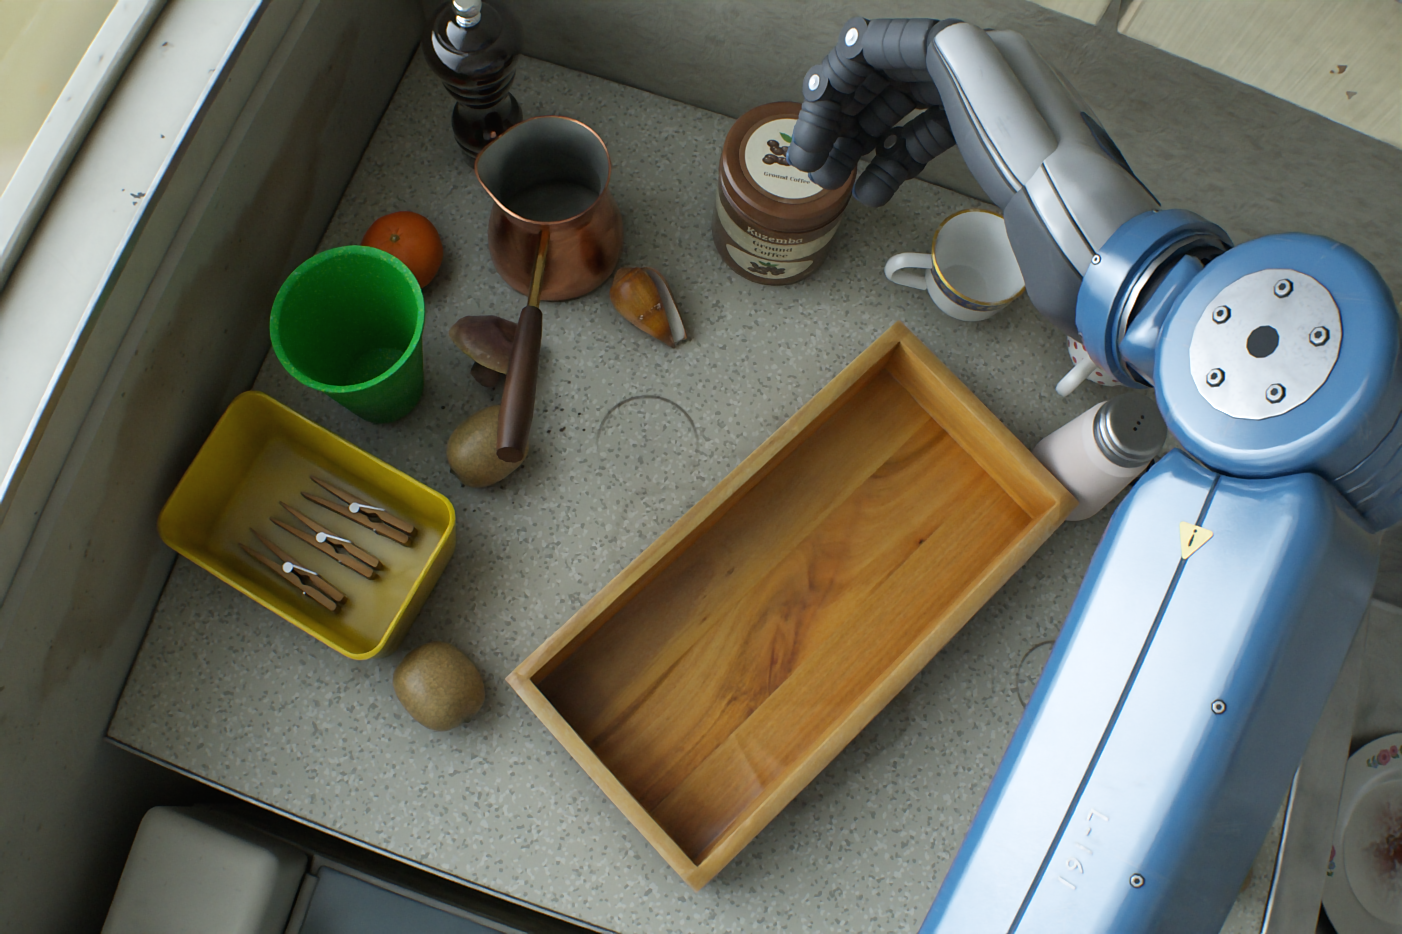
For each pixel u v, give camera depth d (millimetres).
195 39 552
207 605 637
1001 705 654
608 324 705
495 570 656
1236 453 312
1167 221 371
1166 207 692
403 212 683
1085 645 333
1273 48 208
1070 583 678
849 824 629
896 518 671
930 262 679
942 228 682
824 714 635
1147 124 627
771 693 636
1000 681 658
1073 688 331
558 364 695
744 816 595
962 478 682
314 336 626
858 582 658
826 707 636
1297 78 212
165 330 557
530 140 656
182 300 565
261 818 740
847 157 561
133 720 614
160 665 625
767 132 652
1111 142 438
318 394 679
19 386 492
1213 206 674
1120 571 332
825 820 628
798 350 709
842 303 721
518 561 659
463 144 699
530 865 610
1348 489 314
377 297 633
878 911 616
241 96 568
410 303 613
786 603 652
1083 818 314
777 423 694
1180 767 298
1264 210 659
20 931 565
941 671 658
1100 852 307
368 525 644
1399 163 575
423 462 671
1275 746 311
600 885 610
